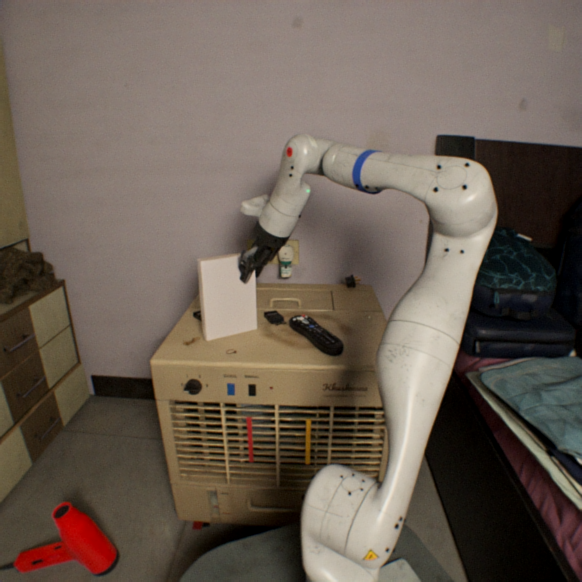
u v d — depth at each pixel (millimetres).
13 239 1310
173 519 1076
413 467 415
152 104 1261
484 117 1241
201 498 964
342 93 1236
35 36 1189
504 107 1226
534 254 983
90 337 1557
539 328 933
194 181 1343
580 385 673
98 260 1447
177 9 1160
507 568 704
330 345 862
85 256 1444
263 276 1448
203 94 1248
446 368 447
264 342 921
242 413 1000
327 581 433
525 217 1265
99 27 1180
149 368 1594
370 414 952
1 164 1228
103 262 1449
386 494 395
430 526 1058
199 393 858
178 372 842
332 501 410
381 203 1349
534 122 1237
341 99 1242
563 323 958
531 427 661
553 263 1308
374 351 882
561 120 1229
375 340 933
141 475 1231
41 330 1308
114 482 1194
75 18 1170
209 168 1327
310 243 1403
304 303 1156
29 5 1157
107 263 1450
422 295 477
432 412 436
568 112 1219
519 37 1151
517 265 947
